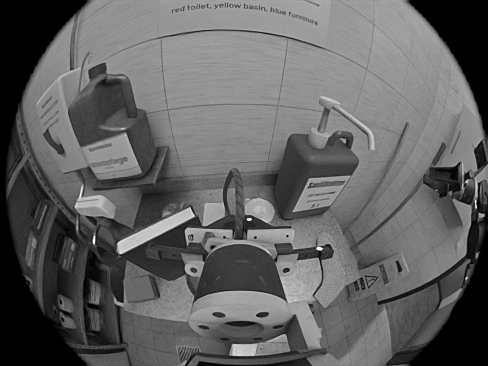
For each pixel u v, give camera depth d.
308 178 0.334
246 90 0.336
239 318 0.051
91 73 0.119
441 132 0.324
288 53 0.270
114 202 0.526
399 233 0.770
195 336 0.674
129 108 0.221
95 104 0.152
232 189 0.554
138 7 0.090
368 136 0.181
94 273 0.689
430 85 0.233
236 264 0.076
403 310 0.558
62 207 0.385
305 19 0.191
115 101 0.214
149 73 0.245
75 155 0.219
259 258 0.085
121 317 0.589
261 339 0.058
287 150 0.391
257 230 0.128
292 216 0.455
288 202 0.415
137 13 0.105
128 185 0.284
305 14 0.179
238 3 0.157
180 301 0.275
